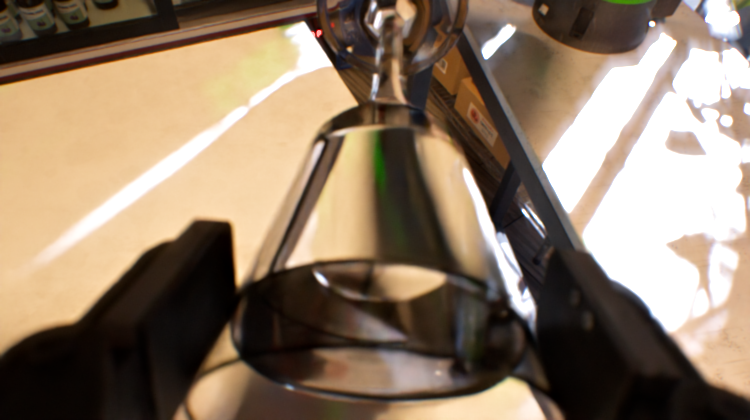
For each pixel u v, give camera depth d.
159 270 0.079
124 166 0.503
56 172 0.494
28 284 0.420
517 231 1.609
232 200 0.484
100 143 0.520
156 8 1.507
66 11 1.503
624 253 0.451
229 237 0.100
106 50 1.530
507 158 1.516
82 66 1.538
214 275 0.093
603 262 0.443
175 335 0.077
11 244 0.442
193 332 0.084
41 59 1.469
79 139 0.522
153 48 1.592
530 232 1.609
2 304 0.408
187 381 0.083
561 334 0.089
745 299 0.428
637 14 0.604
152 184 0.491
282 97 0.578
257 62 0.614
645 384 0.064
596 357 0.074
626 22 0.608
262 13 1.665
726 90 0.603
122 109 0.552
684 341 0.402
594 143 0.535
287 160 0.519
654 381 0.064
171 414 0.078
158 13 1.521
